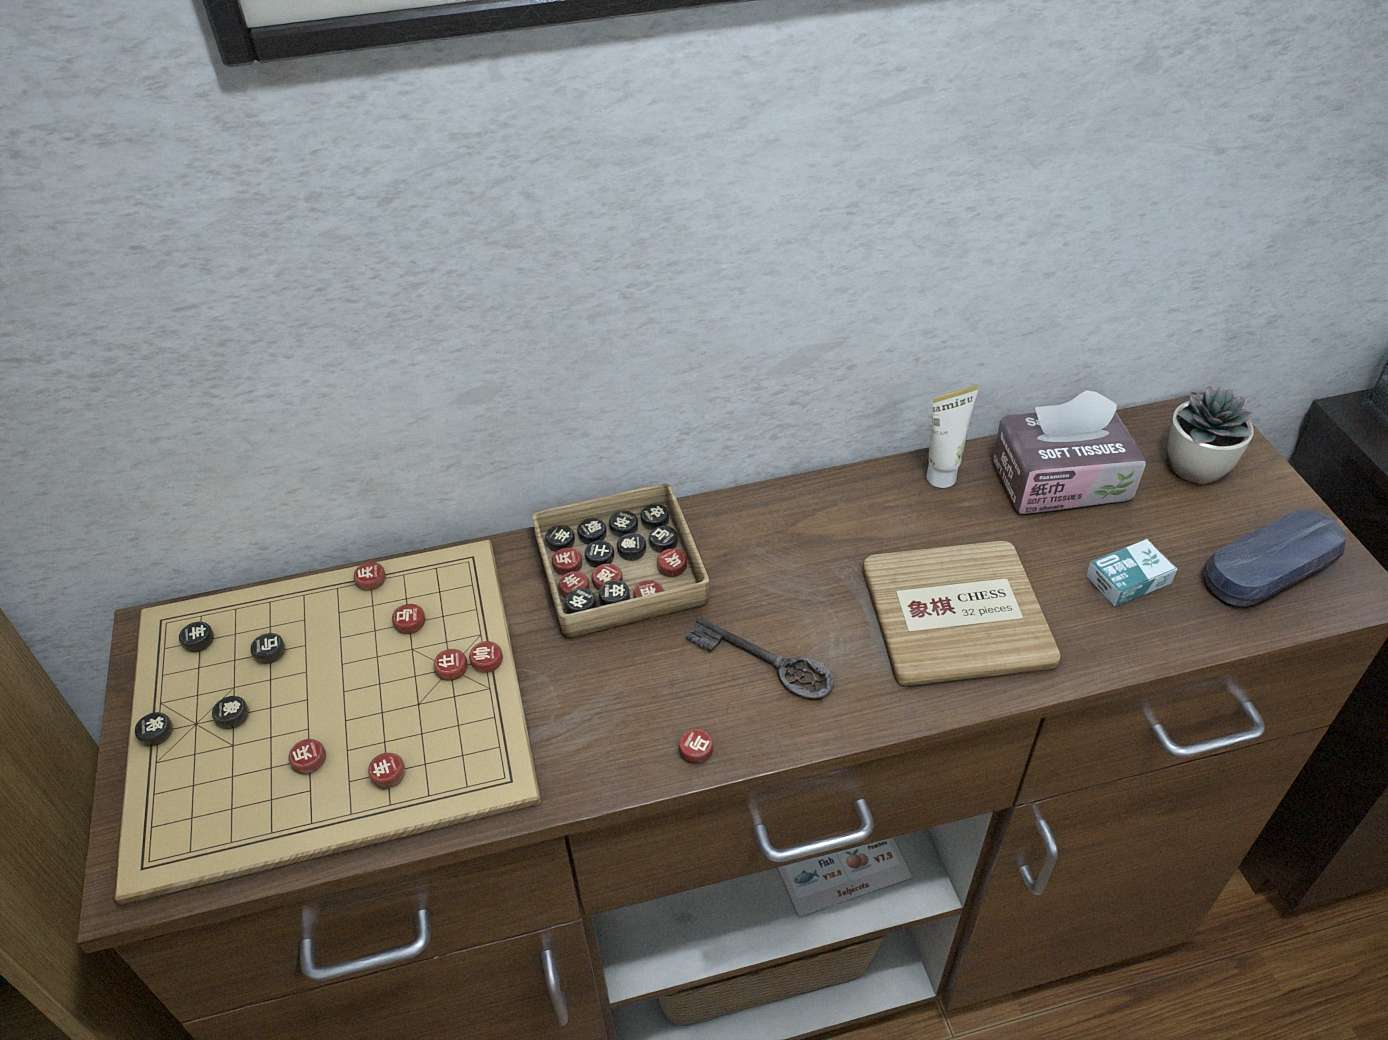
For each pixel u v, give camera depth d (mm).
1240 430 1194
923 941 1588
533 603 1138
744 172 1002
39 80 806
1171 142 1099
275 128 871
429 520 1188
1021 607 1105
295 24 814
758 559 1173
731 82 941
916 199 1068
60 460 1024
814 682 1060
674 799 989
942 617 1098
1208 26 1021
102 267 912
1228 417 1191
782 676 1064
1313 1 1031
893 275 1124
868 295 1133
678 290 1070
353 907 996
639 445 1192
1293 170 1163
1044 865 1241
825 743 1021
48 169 849
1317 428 1423
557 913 1100
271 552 1163
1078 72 1019
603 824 987
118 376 982
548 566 1126
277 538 1152
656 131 954
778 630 1109
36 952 1033
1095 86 1034
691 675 1074
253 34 806
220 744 1016
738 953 1358
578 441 1166
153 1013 1272
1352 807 1500
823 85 964
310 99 863
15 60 794
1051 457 1172
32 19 779
